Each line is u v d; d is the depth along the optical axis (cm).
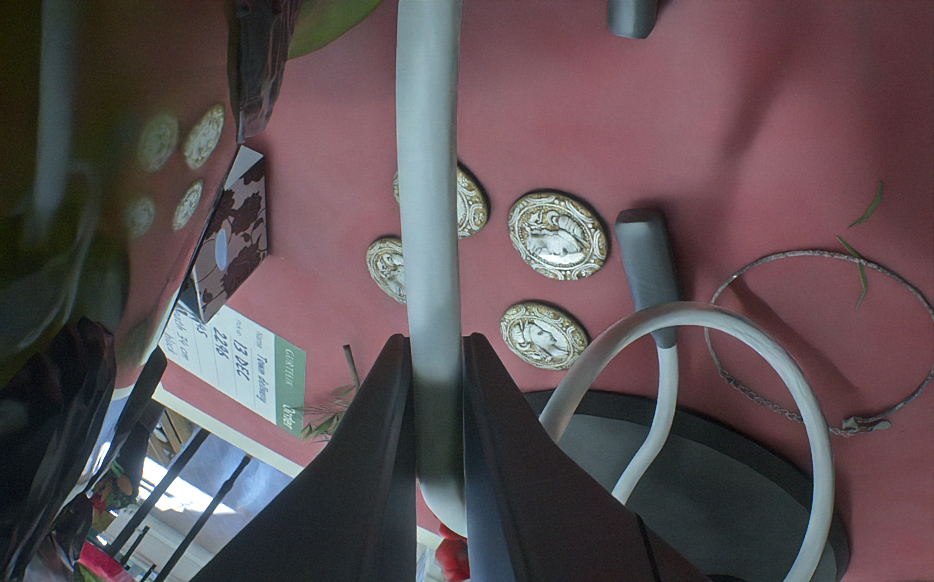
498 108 18.5
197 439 204.9
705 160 16.9
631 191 18.5
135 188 6.1
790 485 22.7
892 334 17.8
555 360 24.1
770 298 18.9
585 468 26.2
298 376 33.7
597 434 24.7
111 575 170.2
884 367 18.7
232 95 8.4
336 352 30.6
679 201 18.1
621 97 16.7
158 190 6.6
